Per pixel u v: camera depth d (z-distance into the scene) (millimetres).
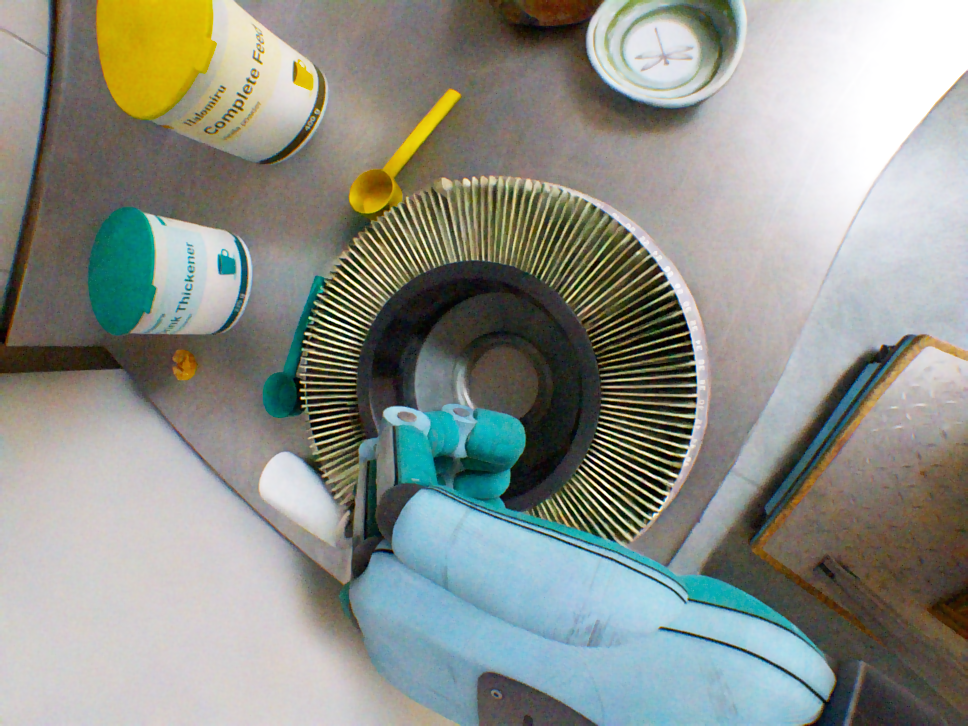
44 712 213
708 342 272
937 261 892
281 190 378
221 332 398
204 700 235
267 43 289
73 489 319
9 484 302
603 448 247
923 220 898
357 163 351
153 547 312
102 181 407
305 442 372
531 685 84
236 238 385
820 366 980
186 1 245
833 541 830
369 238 290
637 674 74
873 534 805
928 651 623
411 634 98
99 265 313
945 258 888
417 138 318
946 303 888
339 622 348
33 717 211
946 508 769
